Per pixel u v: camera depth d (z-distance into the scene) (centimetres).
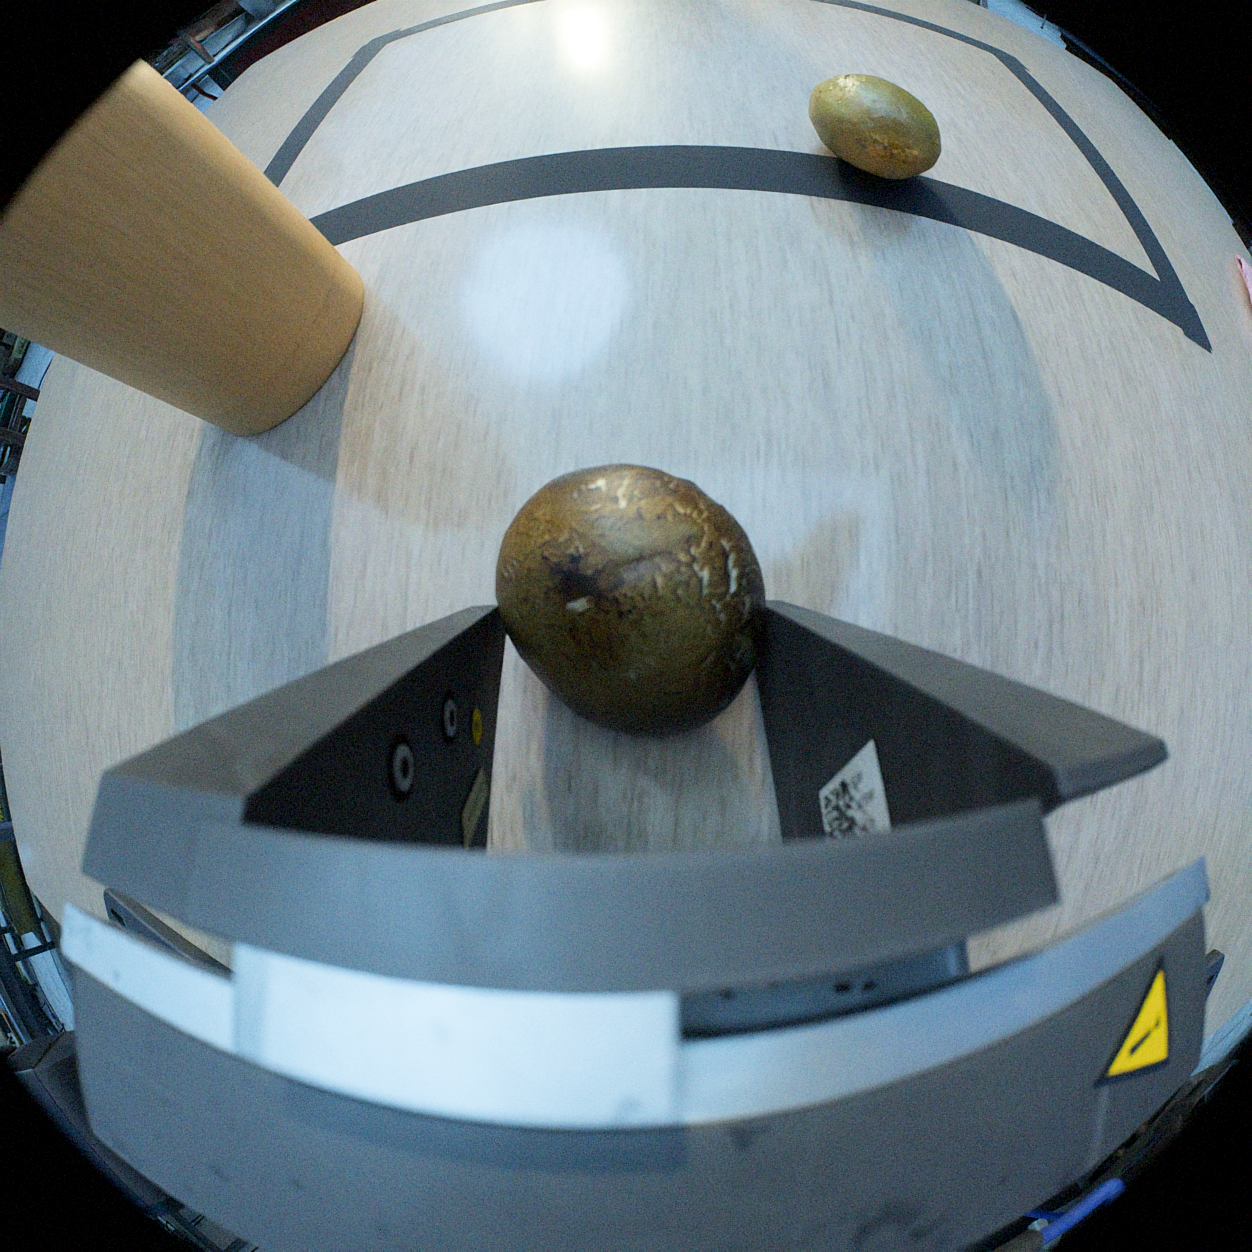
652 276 14.1
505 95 15.5
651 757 13.6
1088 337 12.0
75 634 17.6
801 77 13.8
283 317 12.1
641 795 13.6
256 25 23.7
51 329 5.6
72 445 18.8
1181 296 10.8
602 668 10.2
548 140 15.0
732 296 13.8
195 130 5.1
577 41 15.4
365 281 15.6
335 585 15.0
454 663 8.5
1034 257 12.4
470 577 14.4
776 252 13.7
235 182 7.6
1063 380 12.3
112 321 7.1
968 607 12.7
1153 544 11.6
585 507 9.6
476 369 14.7
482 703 10.3
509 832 14.0
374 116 16.6
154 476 16.8
